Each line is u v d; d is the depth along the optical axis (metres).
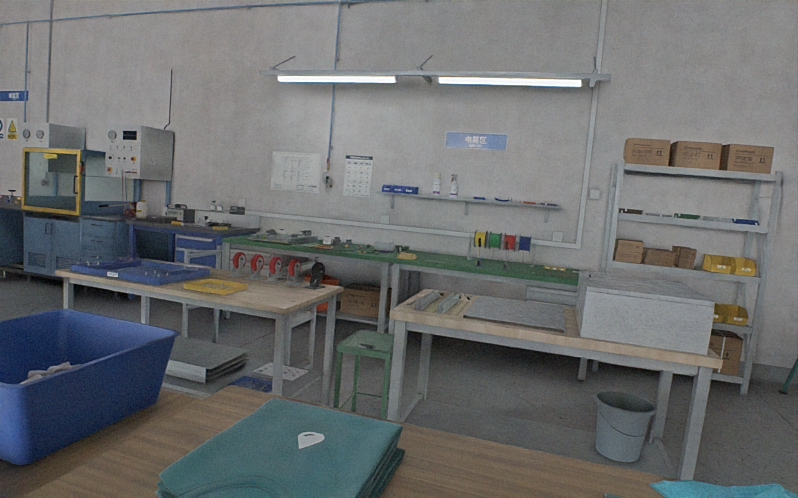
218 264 3.583
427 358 2.948
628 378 4.089
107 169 5.486
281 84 5.365
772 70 4.011
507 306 2.576
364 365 3.918
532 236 4.723
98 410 1.003
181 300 2.427
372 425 0.919
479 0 4.676
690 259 3.970
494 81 4.240
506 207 4.772
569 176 4.577
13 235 5.966
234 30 5.482
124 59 5.968
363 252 4.448
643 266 4.022
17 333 1.176
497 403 3.375
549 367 4.226
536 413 3.256
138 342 1.221
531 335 2.162
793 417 3.468
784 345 4.159
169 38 5.748
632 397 2.476
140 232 5.510
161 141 5.648
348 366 3.866
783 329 4.151
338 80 4.668
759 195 4.124
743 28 4.047
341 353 2.677
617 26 4.341
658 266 3.988
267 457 0.783
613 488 0.876
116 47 5.991
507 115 4.695
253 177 5.564
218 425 0.995
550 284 3.955
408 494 0.816
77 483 0.761
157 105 5.874
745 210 4.167
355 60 5.094
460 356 4.341
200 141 5.734
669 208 4.347
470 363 4.173
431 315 2.312
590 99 4.464
